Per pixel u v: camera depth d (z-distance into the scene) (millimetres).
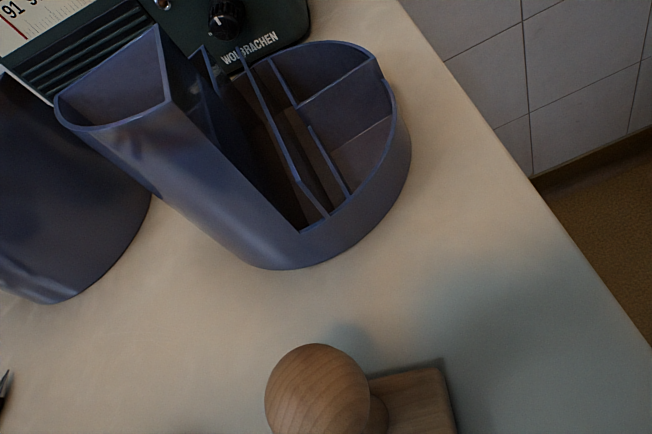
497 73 692
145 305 270
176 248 287
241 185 171
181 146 151
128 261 302
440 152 233
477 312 179
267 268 238
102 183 291
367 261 216
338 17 357
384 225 224
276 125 210
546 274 176
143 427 221
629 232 865
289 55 276
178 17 324
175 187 174
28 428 256
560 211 950
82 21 321
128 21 322
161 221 310
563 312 165
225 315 237
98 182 288
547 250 181
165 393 226
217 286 252
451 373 171
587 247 884
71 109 189
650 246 835
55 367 275
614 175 940
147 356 246
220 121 184
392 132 214
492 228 197
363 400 119
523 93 737
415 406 154
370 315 200
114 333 268
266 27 335
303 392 113
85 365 264
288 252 216
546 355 160
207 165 160
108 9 314
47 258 275
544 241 183
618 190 919
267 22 332
